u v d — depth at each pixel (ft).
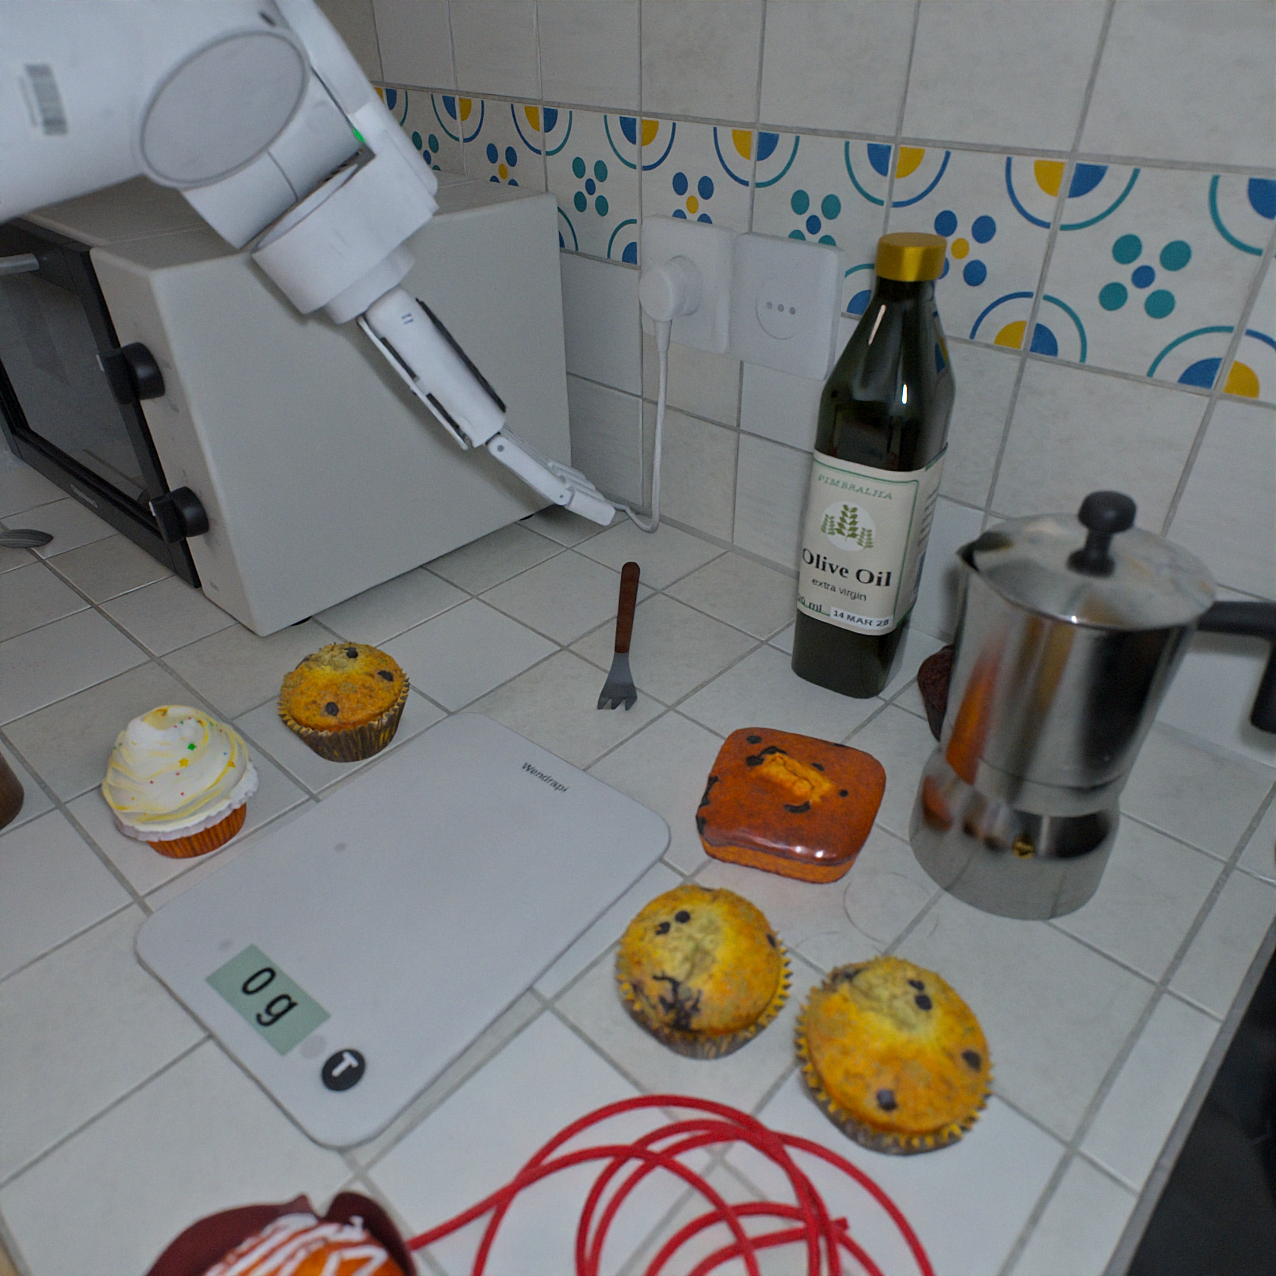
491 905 1.505
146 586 2.423
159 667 2.135
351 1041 1.319
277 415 1.935
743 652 2.156
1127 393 1.698
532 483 1.715
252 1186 1.226
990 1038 1.378
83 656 2.173
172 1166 1.249
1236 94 1.425
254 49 1.125
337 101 1.365
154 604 2.347
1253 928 1.533
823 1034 1.205
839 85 1.814
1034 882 1.482
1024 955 1.492
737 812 1.599
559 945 1.442
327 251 1.442
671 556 2.515
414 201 1.464
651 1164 1.224
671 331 2.321
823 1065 1.192
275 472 1.981
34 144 1.039
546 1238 1.170
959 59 1.654
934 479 1.779
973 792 1.488
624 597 2.260
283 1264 0.963
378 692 1.797
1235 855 1.660
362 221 1.449
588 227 2.401
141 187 2.289
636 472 2.673
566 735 1.928
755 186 2.024
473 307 2.182
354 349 2.003
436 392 1.581
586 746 1.900
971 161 1.709
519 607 2.319
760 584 2.394
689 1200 1.204
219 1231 1.030
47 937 1.544
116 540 2.613
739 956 1.280
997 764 1.411
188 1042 1.389
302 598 2.152
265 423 1.923
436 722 1.972
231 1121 1.294
